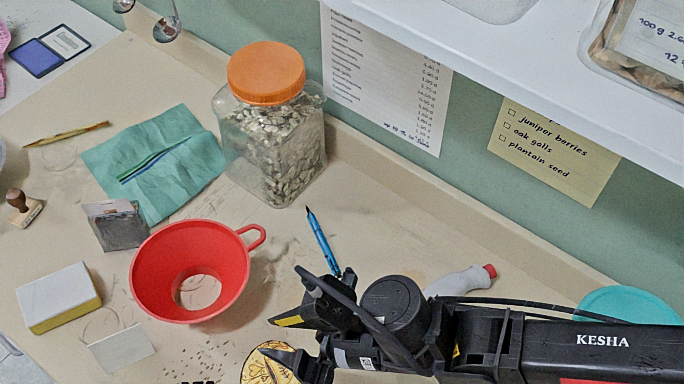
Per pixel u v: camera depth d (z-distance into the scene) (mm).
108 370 871
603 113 480
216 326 920
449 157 942
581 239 878
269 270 972
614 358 575
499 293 952
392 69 895
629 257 843
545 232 916
